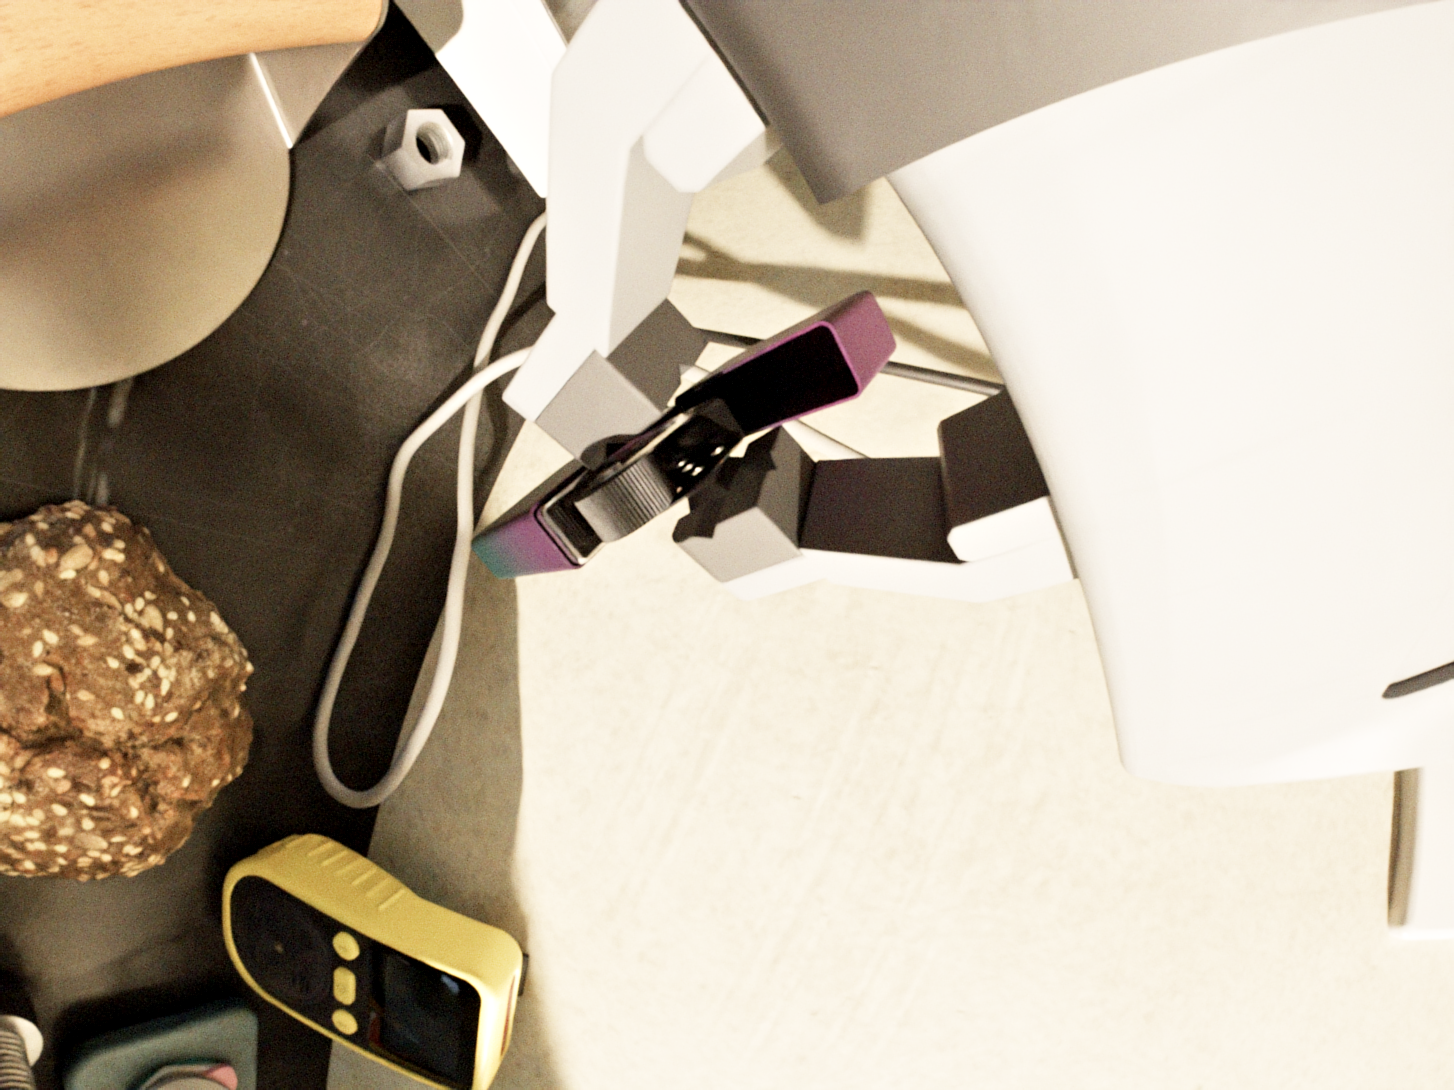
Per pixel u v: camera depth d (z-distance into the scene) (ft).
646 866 0.496
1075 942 0.338
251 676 0.423
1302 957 0.223
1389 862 0.208
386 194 0.444
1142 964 0.301
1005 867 0.393
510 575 0.244
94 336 0.209
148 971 0.251
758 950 0.429
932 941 0.386
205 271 0.285
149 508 0.296
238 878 0.349
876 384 0.645
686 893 0.473
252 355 0.364
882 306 0.698
